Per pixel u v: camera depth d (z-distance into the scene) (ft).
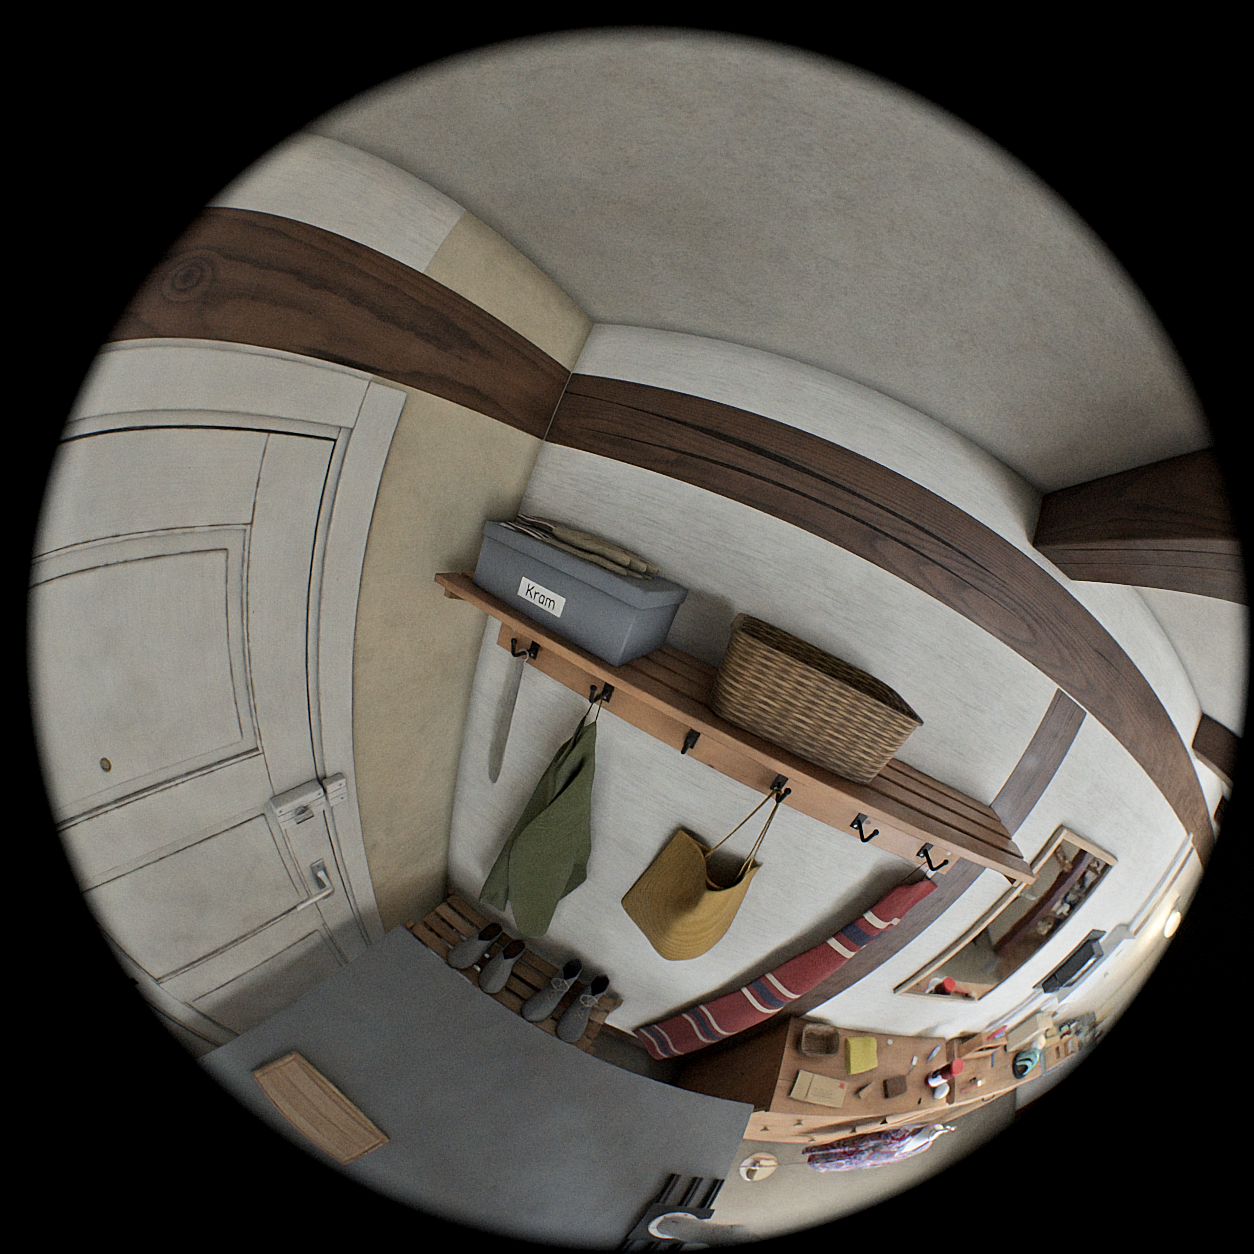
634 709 2.546
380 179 0.423
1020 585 1.534
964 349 0.885
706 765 2.490
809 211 0.630
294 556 1.301
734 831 2.246
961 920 1.829
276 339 0.673
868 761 1.437
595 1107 1.399
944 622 1.794
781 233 0.819
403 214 0.691
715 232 0.951
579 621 1.818
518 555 1.924
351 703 1.941
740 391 2.019
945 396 1.308
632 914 2.840
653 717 2.505
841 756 1.481
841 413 1.823
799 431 1.939
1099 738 1.267
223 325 0.395
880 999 2.156
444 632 2.582
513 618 1.856
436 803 3.312
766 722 1.575
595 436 2.408
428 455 1.780
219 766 1.093
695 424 2.157
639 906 2.777
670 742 2.488
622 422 2.323
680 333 2.066
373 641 1.998
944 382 1.206
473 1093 1.208
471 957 3.066
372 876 2.628
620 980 3.276
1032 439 1.038
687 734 2.435
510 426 2.208
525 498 2.688
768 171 0.496
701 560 2.298
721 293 1.437
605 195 0.823
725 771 2.377
